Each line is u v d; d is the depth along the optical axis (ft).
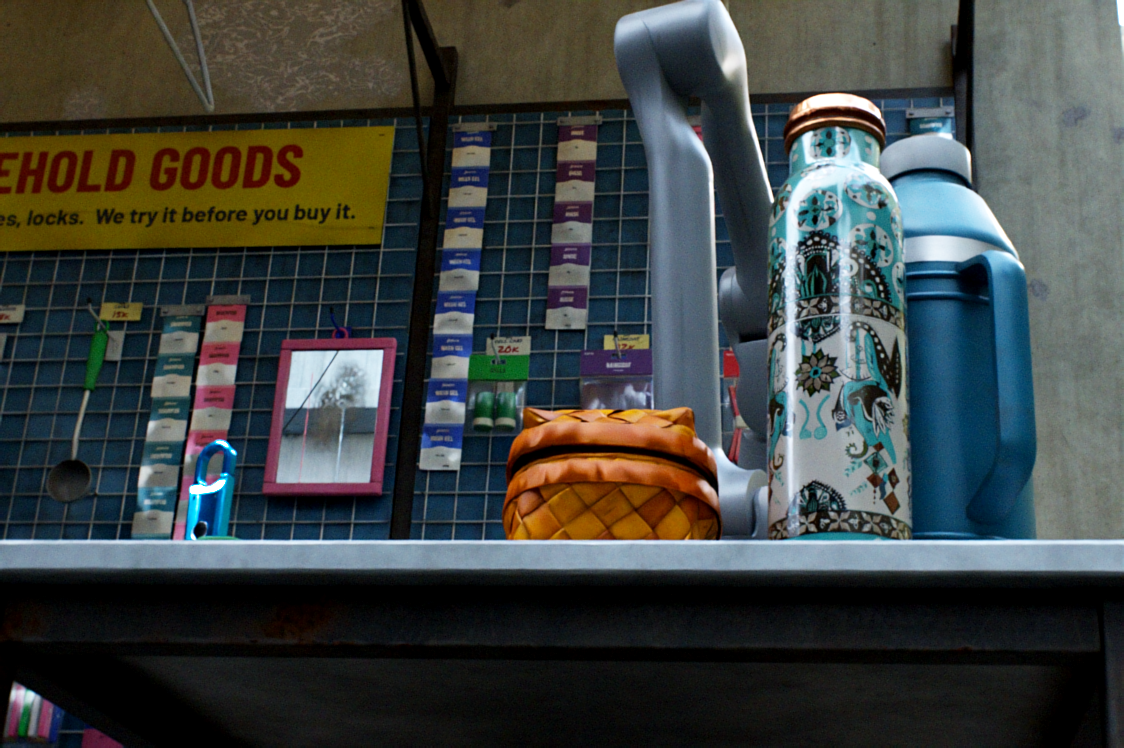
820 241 3.033
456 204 10.356
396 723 3.754
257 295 10.326
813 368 2.941
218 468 9.864
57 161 10.894
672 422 3.018
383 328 10.092
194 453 9.914
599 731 3.727
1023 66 10.393
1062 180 10.046
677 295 3.968
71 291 10.525
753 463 4.537
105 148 10.882
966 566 2.672
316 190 10.528
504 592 2.824
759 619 2.745
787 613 2.742
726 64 4.165
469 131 10.546
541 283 10.085
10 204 10.810
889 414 2.918
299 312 10.237
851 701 3.389
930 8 10.655
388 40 11.143
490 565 2.784
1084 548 2.657
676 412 3.027
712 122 4.387
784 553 2.722
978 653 2.681
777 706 3.454
